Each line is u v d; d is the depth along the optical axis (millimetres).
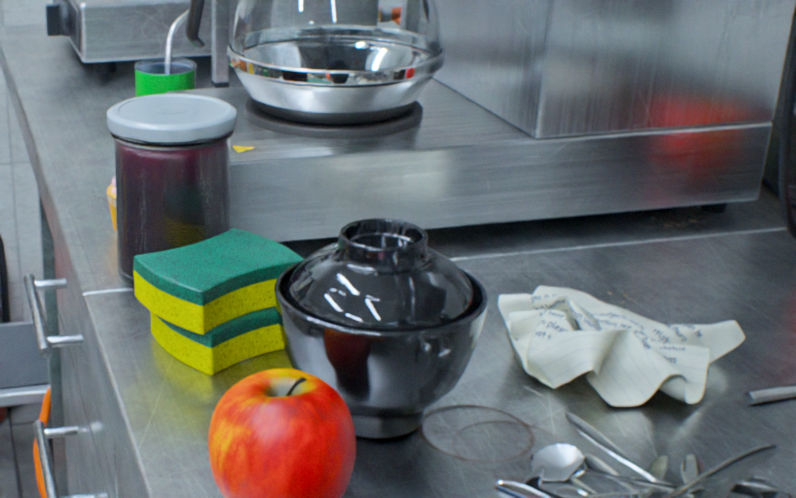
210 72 1392
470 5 951
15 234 2375
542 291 789
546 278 821
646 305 778
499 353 718
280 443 522
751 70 878
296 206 848
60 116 1224
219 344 693
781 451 611
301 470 523
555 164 876
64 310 1257
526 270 835
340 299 588
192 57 1466
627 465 601
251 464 527
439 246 879
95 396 1025
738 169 909
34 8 2210
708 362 666
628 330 667
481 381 685
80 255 873
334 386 600
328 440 527
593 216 932
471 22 952
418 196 864
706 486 583
